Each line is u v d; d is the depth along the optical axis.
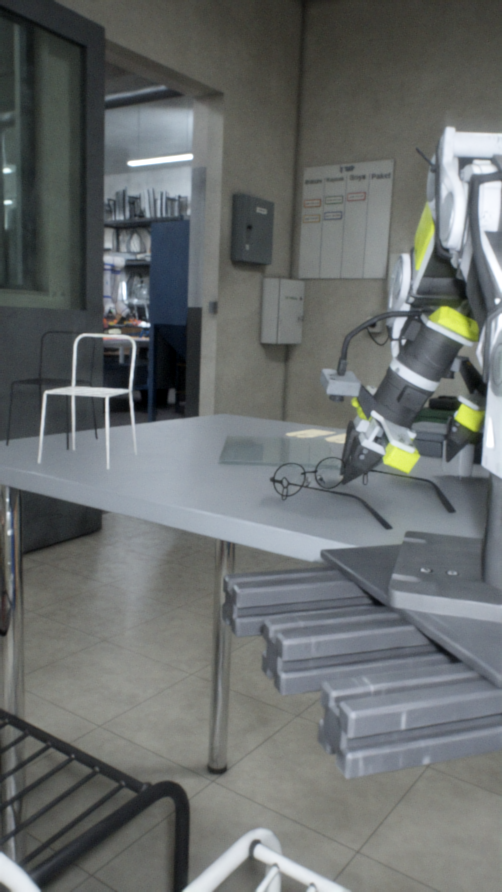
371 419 0.837
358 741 0.306
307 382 4.398
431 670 0.338
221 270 3.835
